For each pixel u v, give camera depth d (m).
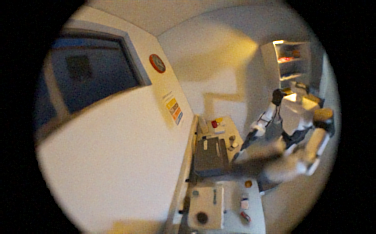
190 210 0.345
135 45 0.455
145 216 0.200
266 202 0.466
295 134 0.256
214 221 0.235
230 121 1.171
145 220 0.185
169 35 0.827
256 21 0.414
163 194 0.368
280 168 0.107
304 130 0.190
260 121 0.555
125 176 0.240
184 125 0.971
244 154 0.645
